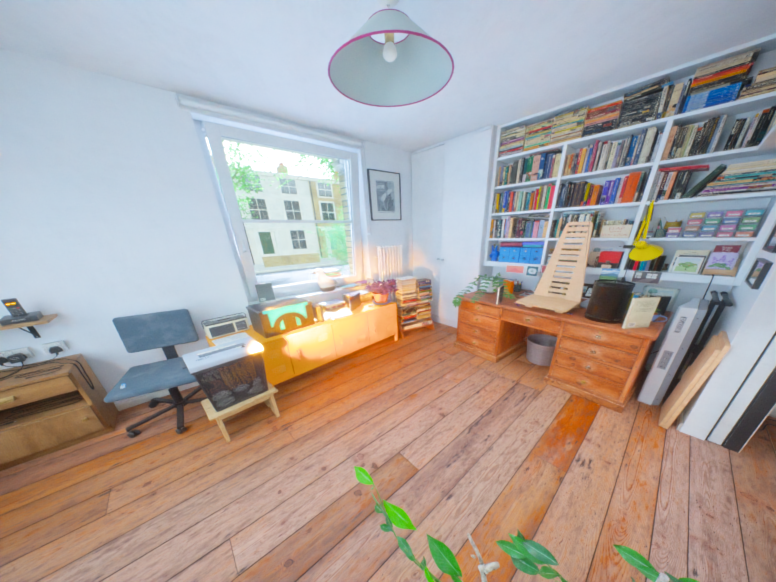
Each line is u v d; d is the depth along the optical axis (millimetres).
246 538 1037
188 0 982
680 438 1464
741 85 1376
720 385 1334
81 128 1403
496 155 2330
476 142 2341
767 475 1236
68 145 1391
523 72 1491
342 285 2911
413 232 3264
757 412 1269
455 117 2056
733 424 1345
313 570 932
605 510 1103
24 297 1434
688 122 1593
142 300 1764
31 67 1258
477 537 1019
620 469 1287
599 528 1038
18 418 1393
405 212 3120
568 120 1897
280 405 1846
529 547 459
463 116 2042
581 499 1150
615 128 1734
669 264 1883
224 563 960
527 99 1803
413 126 2208
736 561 925
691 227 1626
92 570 950
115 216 1575
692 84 1457
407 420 1664
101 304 1640
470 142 2377
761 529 1019
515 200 2332
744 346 1235
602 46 1295
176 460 1412
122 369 1795
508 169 2310
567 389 1899
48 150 1354
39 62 1268
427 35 878
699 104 1459
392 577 908
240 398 1575
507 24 1139
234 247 2146
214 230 1921
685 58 1407
